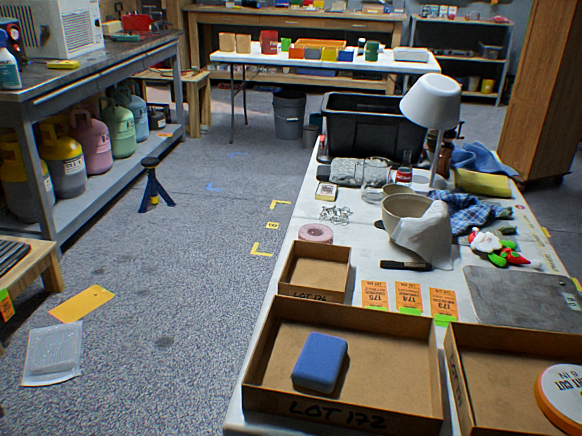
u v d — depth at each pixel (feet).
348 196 5.125
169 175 11.363
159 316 6.983
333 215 4.743
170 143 12.403
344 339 3.197
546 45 9.719
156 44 10.597
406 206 4.462
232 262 8.256
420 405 2.735
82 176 9.013
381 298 3.605
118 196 10.330
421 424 2.472
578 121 10.574
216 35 19.518
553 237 9.304
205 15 17.374
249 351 3.100
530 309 3.416
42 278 7.287
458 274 3.913
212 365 6.184
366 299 3.590
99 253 8.378
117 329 6.714
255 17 17.127
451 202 4.822
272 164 12.122
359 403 2.739
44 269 6.935
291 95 13.968
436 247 4.021
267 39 11.969
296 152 12.899
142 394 5.739
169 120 14.449
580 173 12.220
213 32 19.479
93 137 9.552
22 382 5.799
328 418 2.588
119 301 7.252
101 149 9.766
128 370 6.063
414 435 2.522
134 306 7.161
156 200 9.952
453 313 3.473
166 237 8.911
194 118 13.366
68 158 8.636
